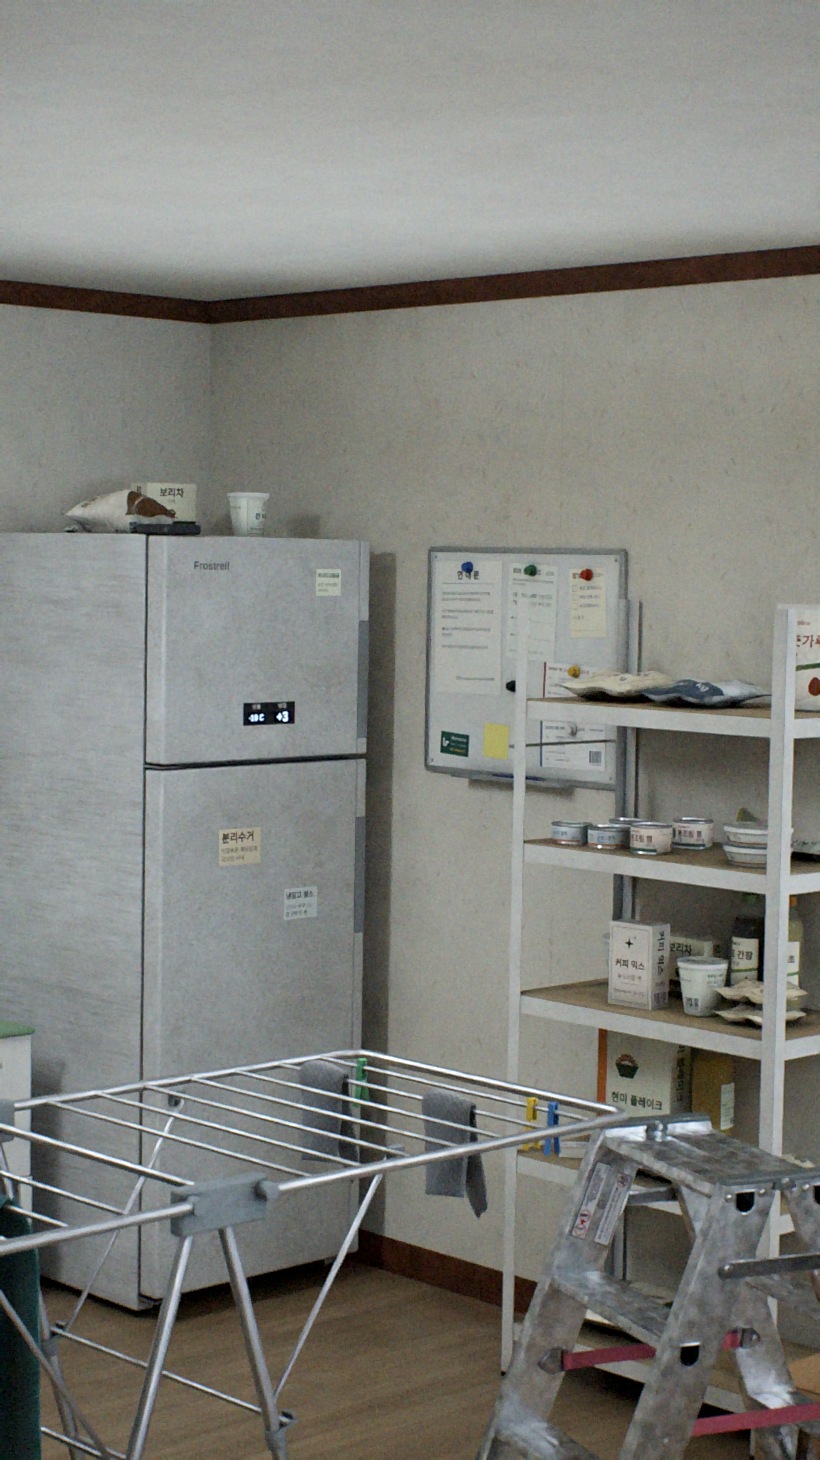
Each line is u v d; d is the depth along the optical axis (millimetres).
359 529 5961
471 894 5736
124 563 5476
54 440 6023
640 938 5007
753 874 4709
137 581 5446
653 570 5313
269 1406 3115
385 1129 3379
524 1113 5640
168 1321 2995
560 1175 5091
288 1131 5725
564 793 5519
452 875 5778
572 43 3022
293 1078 5726
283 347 6133
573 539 5473
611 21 2893
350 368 5964
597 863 4989
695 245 4960
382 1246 5984
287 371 6126
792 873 4700
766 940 4689
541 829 5572
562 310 5472
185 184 4252
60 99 3463
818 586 5006
